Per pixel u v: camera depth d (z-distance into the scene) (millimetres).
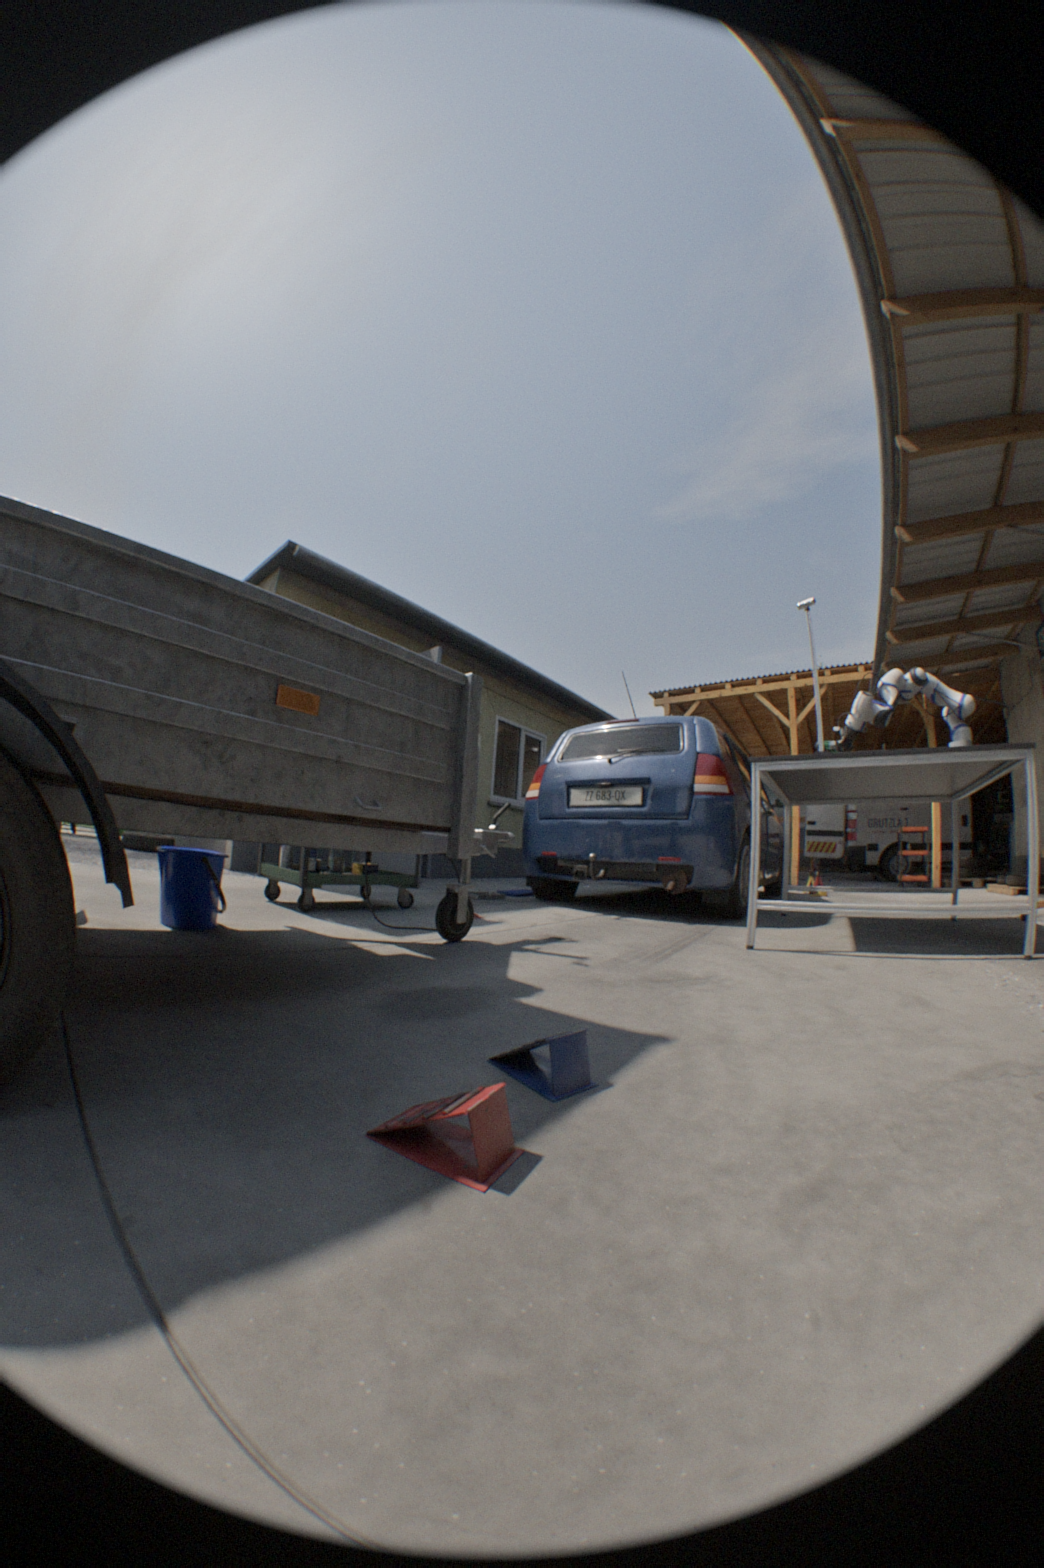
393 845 1189
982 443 1597
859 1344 139
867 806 7851
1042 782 3430
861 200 730
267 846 3756
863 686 6810
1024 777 3963
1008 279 637
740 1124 550
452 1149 506
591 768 3246
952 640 4176
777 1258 278
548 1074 746
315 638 896
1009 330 922
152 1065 560
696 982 1377
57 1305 124
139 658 636
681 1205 390
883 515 2583
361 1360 187
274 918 1910
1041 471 1686
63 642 539
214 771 735
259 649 797
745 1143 499
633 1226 364
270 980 1098
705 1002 1166
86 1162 308
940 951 1499
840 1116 518
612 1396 159
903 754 1574
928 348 1350
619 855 2975
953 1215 236
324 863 4178
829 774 2112
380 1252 315
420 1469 93
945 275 880
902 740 9047
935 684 1882
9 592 461
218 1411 105
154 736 656
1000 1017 706
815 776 2196
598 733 3500
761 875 3666
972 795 7588
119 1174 315
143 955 1063
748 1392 134
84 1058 507
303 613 860
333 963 1354
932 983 1092
